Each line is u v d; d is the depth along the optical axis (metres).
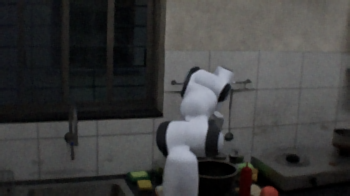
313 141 2.773
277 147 2.691
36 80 2.285
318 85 2.704
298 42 2.611
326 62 2.692
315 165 2.337
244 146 2.614
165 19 2.333
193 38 2.396
